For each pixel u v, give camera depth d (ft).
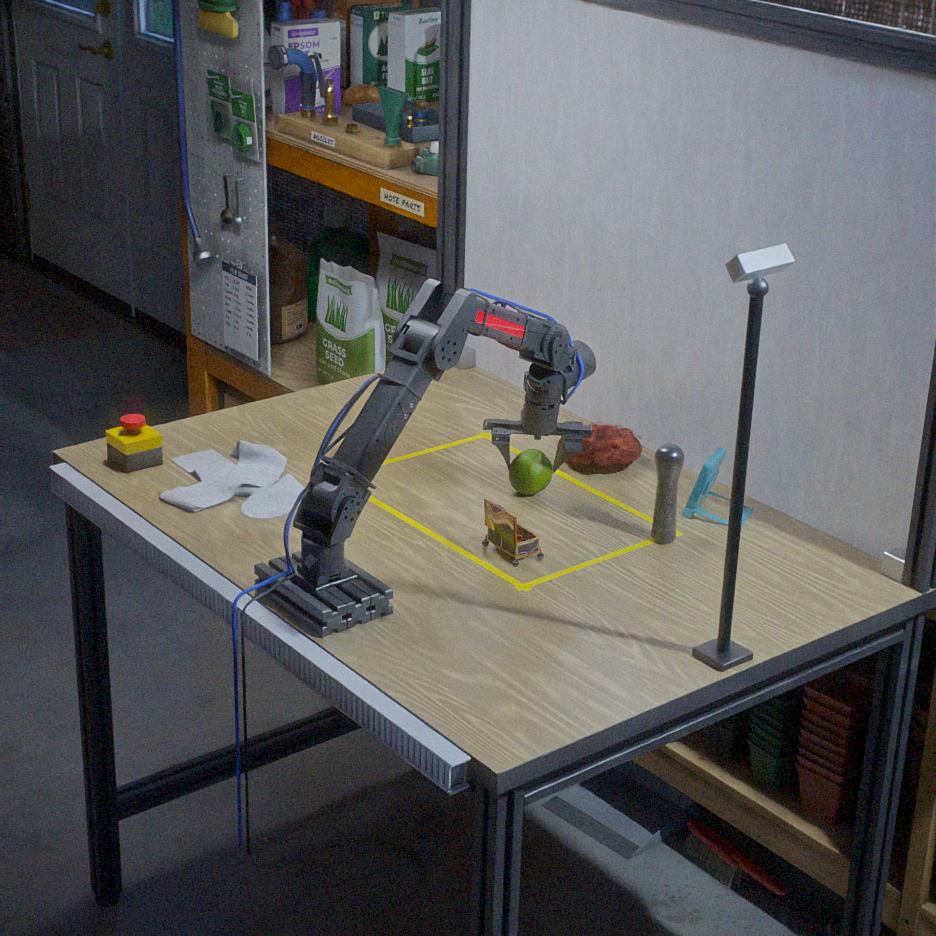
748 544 9.015
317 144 12.845
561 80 9.970
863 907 9.333
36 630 14.057
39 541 15.484
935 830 9.797
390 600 8.353
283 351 14.630
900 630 8.648
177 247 19.601
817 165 8.644
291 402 10.589
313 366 14.334
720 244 9.284
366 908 11.010
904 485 8.676
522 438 10.191
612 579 8.616
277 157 13.245
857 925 9.400
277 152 13.229
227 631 14.128
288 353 14.590
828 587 8.609
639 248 9.781
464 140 10.742
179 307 19.890
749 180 9.019
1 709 12.985
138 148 19.756
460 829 11.790
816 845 10.509
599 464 9.653
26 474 16.756
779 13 8.445
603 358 10.235
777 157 8.835
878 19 12.101
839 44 8.206
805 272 8.863
